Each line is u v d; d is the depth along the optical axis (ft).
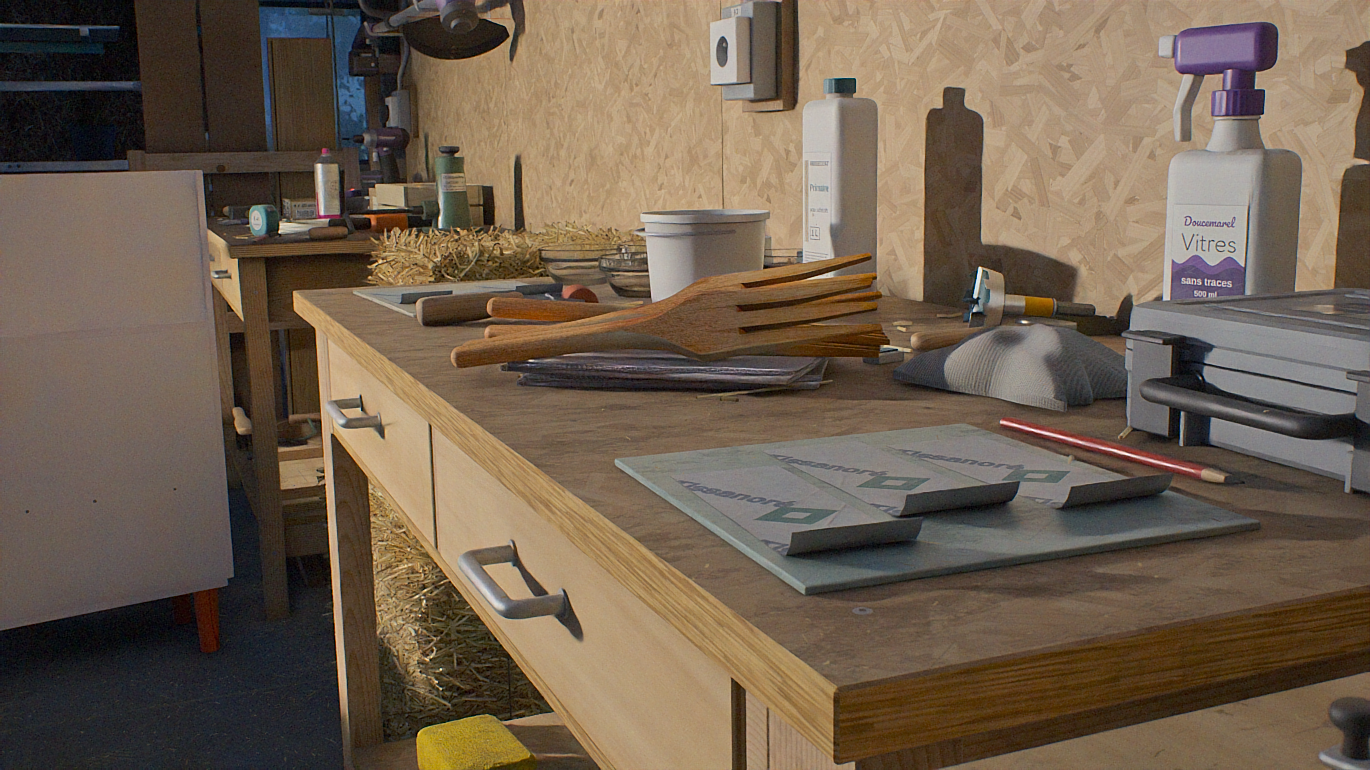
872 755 1.431
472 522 3.240
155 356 8.218
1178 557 1.823
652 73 7.263
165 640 8.967
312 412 14.081
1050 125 4.216
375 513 7.056
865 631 1.565
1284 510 2.045
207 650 8.722
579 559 2.455
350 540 5.642
